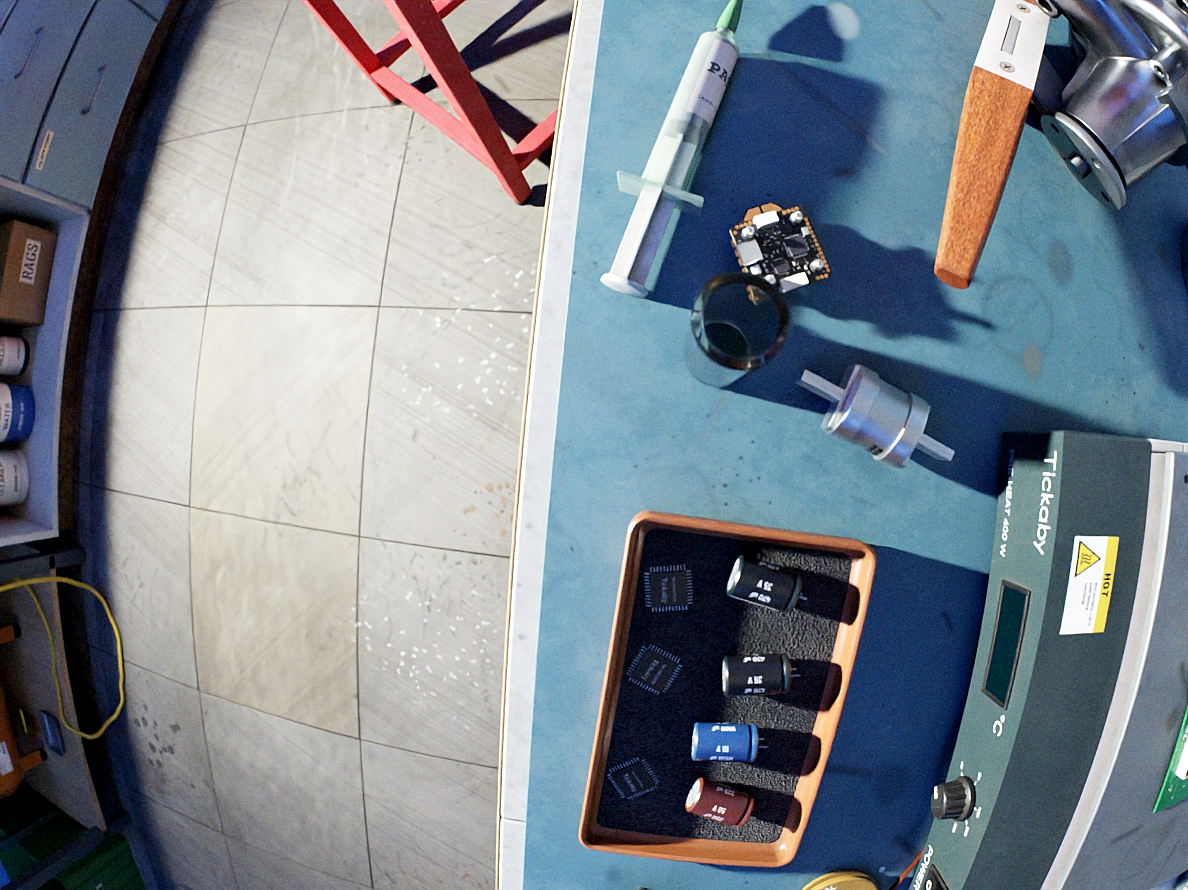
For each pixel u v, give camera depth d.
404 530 1.063
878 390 0.215
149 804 1.141
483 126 0.735
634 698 0.246
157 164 1.098
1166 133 0.160
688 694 0.244
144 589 1.115
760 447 0.245
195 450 1.095
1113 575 0.179
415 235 1.051
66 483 1.108
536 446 0.253
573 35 0.250
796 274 0.229
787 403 0.243
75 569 1.136
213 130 1.085
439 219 1.047
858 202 0.239
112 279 1.111
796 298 0.242
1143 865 0.165
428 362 1.053
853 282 0.240
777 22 0.239
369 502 1.067
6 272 0.863
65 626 1.146
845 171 0.239
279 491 1.080
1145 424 0.229
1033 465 0.203
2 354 0.923
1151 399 0.228
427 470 1.057
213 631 1.101
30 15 0.583
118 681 1.133
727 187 0.243
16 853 0.958
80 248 1.013
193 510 1.098
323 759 1.088
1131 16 0.146
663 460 0.247
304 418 1.073
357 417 1.065
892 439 0.215
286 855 1.107
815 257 0.228
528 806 0.255
